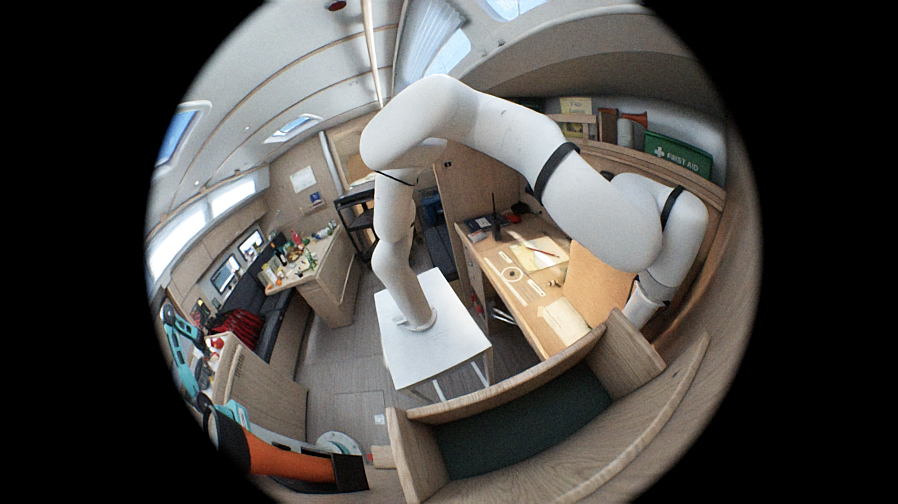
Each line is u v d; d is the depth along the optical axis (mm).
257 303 1396
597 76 303
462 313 623
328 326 1708
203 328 478
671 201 100
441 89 151
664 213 111
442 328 587
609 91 430
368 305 1908
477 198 1165
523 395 174
